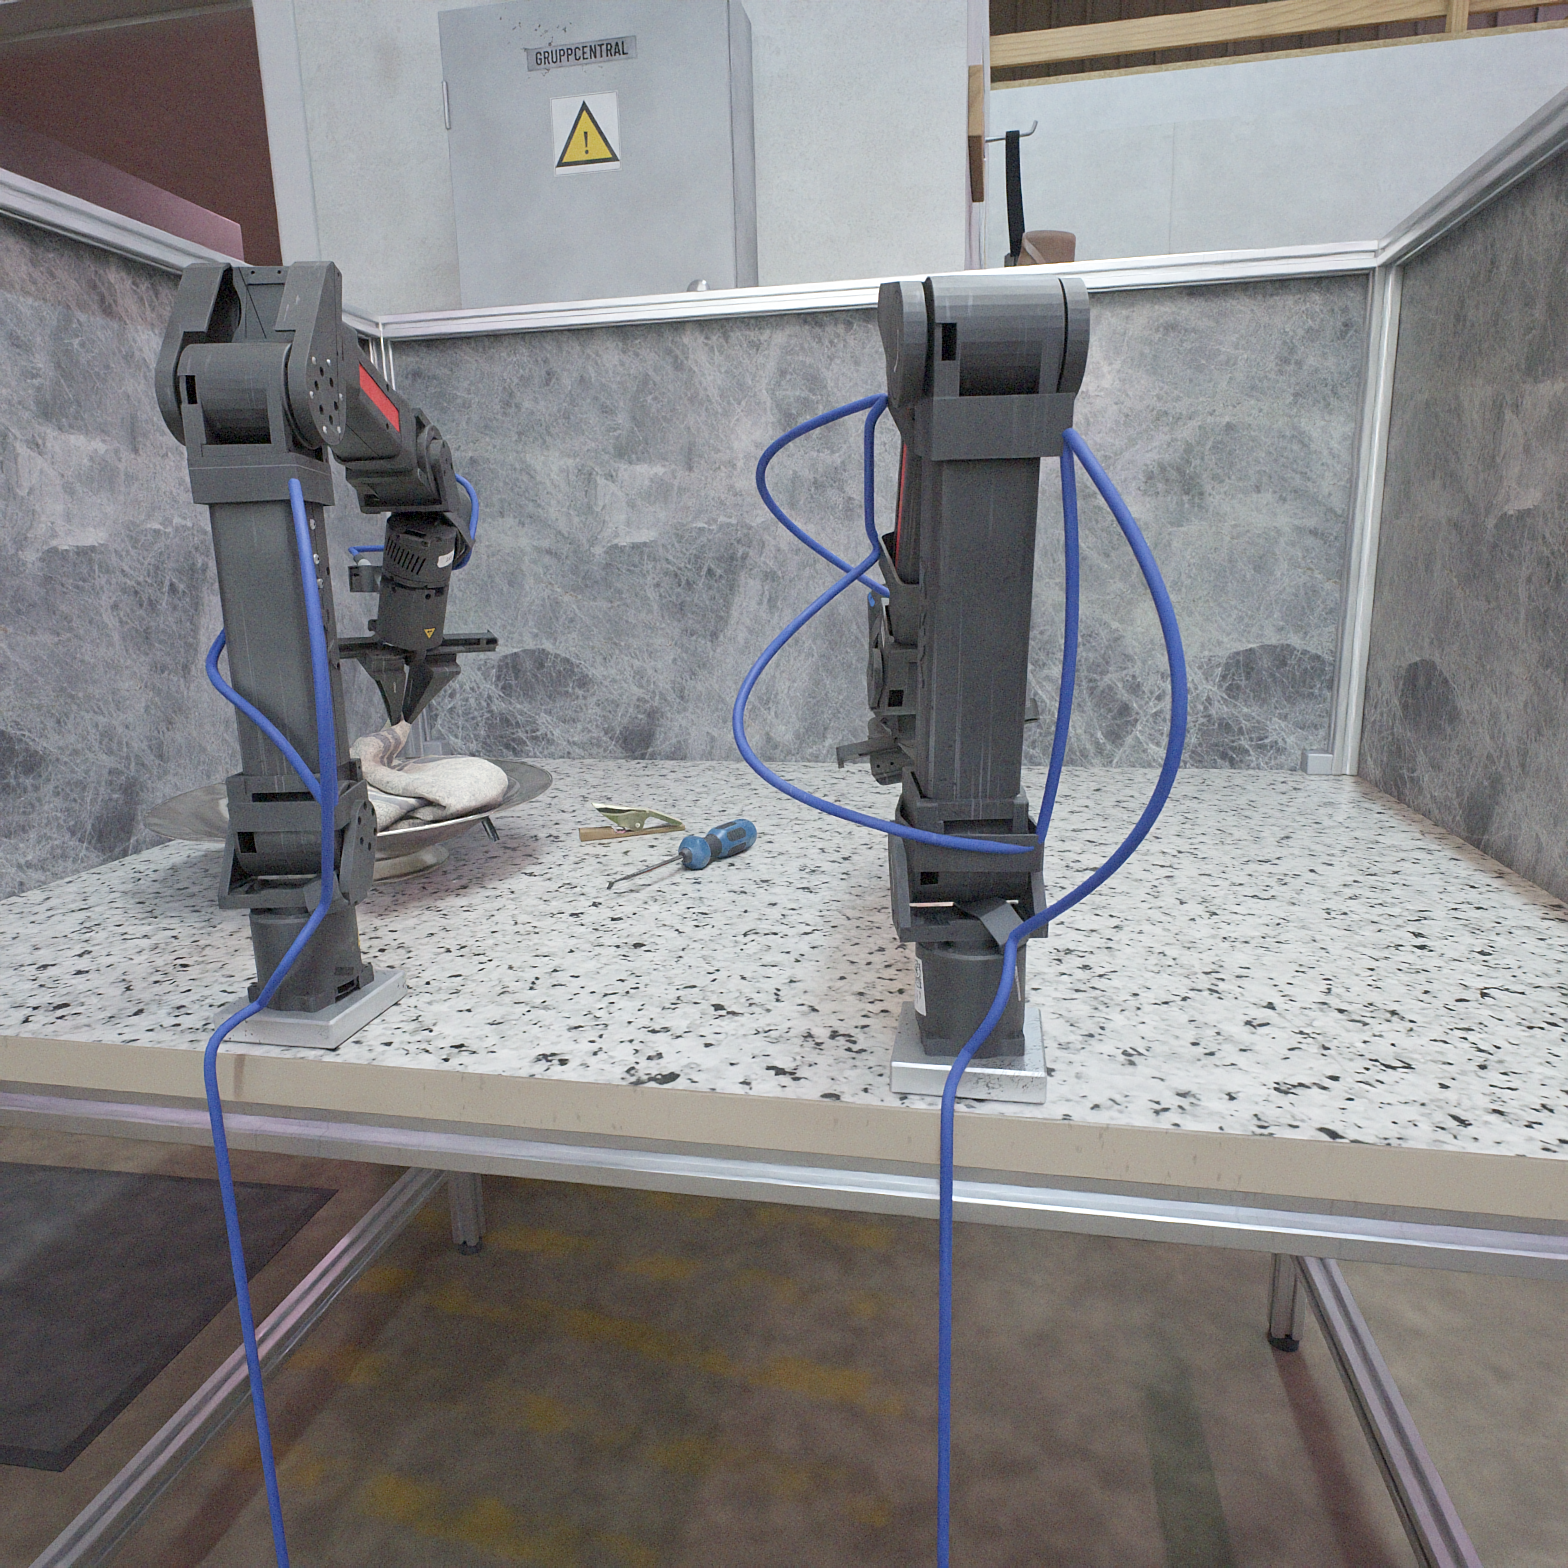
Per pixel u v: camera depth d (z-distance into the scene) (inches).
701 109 54.84
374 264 65.89
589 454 56.37
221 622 46.37
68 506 38.63
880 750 34.49
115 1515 39.27
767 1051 23.86
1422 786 43.35
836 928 31.68
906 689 26.63
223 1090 24.65
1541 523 34.25
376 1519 48.39
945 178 58.42
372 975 26.58
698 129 55.07
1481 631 38.34
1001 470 19.16
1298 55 124.58
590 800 49.58
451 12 56.31
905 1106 21.33
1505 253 37.02
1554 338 33.65
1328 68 124.26
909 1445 51.75
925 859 21.60
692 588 56.80
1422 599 43.69
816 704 56.79
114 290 40.46
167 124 122.48
